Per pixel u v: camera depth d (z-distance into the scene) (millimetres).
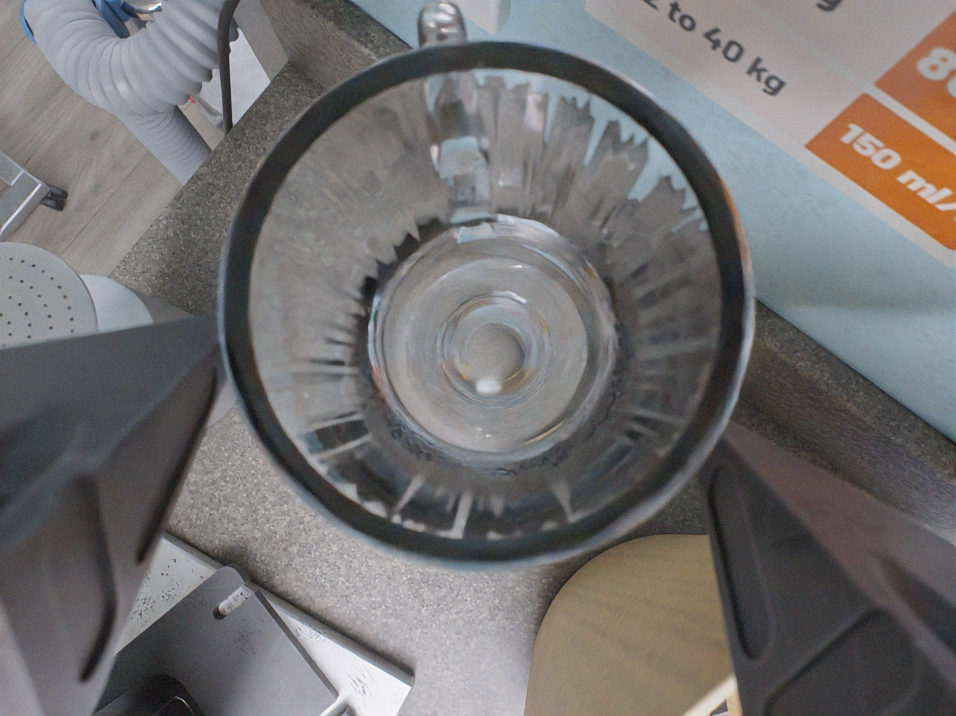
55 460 63
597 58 260
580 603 318
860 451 377
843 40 177
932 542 88
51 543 57
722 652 142
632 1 217
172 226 449
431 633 421
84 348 84
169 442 82
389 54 356
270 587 424
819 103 201
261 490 431
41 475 62
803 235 270
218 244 448
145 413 72
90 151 1404
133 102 535
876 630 71
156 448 78
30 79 1421
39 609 55
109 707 346
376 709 401
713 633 156
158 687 376
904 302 264
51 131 1408
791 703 82
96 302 314
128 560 76
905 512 416
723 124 244
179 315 367
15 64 1424
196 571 410
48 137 1408
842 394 336
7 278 266
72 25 535
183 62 515
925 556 84
